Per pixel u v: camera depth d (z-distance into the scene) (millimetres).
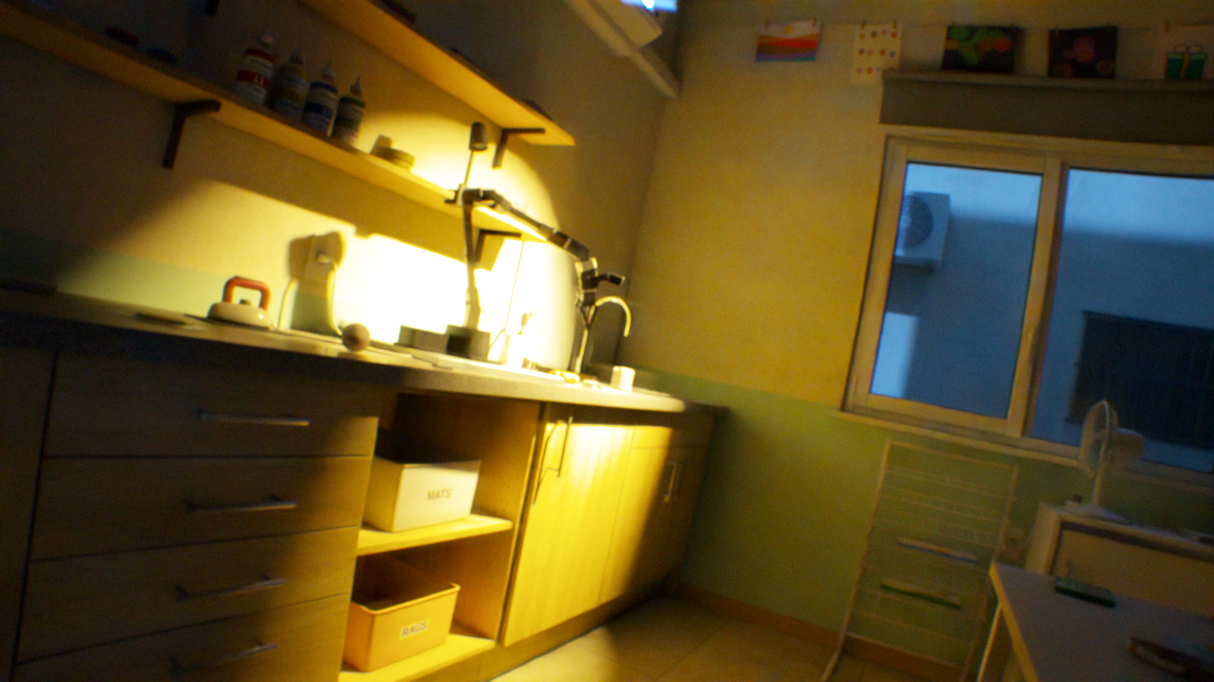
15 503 712
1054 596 1025
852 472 2670
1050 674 647
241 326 1272
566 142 2275
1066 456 2295
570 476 1938
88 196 1172
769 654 2466
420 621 1576
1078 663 696
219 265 1462
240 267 1512
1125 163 2270
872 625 2557
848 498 2666
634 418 2244
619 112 2902
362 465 1236
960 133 2499
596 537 2157
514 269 2464
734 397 2949
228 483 985
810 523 2730
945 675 2389
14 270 1080
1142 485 2136
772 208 2946
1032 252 2432
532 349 2636
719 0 3150
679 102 3223
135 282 1290
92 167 1167
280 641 1114
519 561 1782
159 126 1268
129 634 861
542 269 2599
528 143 2369
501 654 1899
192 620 952
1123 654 756
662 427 2468
